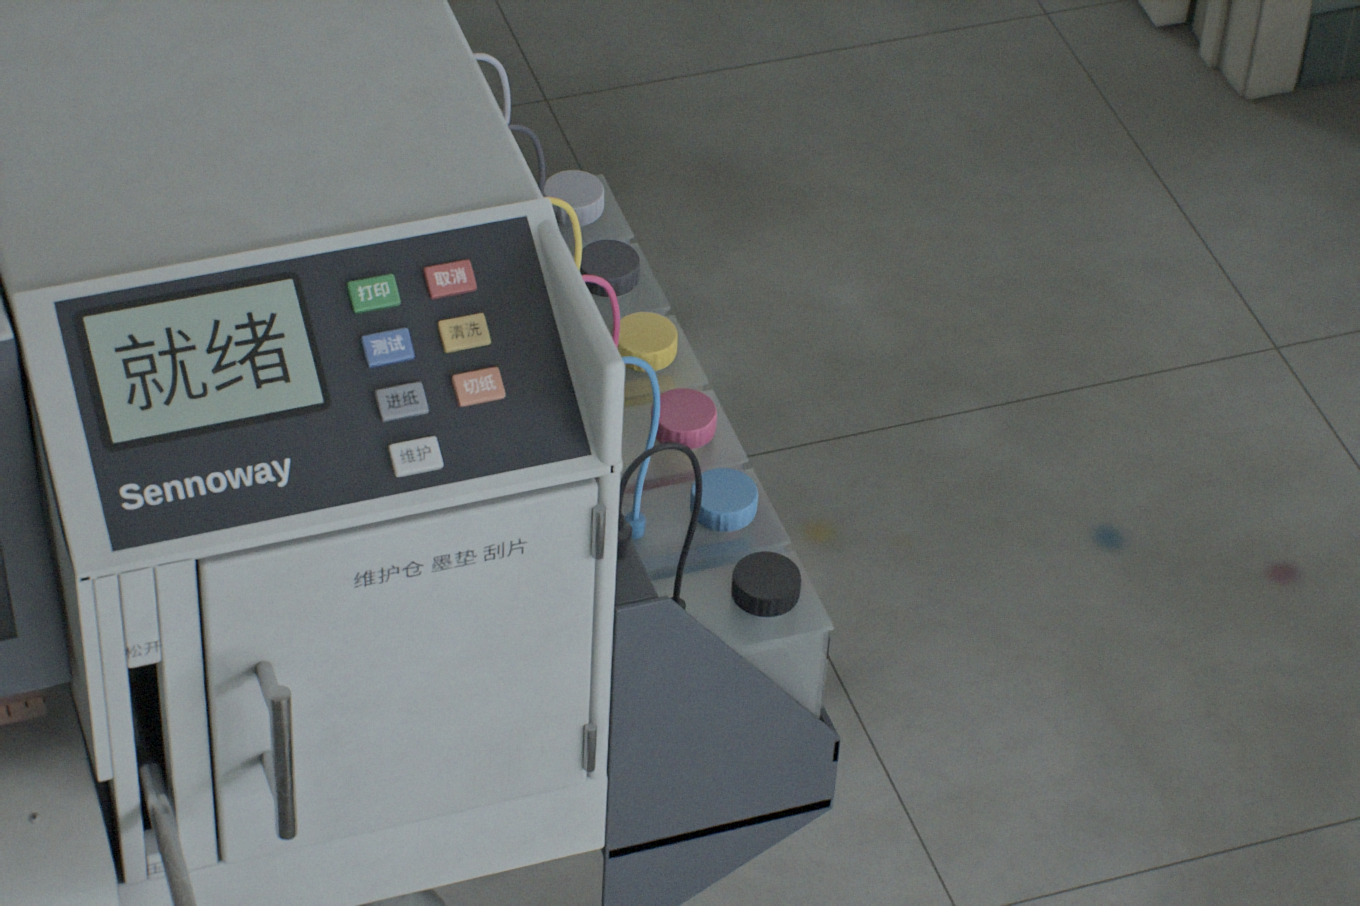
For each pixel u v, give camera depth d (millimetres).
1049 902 3013
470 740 1884
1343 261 3665
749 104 3811
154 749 1848
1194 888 3032
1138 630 3257
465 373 1773
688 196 3690
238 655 1777
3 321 1736
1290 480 3416
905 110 3817
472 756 1894
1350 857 3067
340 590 1769
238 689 1794
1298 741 3164
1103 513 3369
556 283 1791
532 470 1769
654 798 1979
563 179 2188
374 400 1762
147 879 1882
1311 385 3519
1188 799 3107
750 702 1949
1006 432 3446
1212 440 3453
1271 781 3127
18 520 1760
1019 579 3298
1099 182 3741
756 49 3884
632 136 3760
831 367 3504
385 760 1872
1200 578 3311
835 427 3439
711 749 1966
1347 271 3653
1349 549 3349
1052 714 3174
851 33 3914
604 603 1850
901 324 3557
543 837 1970
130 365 1740
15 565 1766
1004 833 3067
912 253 3640
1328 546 3351
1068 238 3670
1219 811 3098
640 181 3704
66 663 1791
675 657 1900
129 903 1888
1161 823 3085
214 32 1914
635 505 1972
